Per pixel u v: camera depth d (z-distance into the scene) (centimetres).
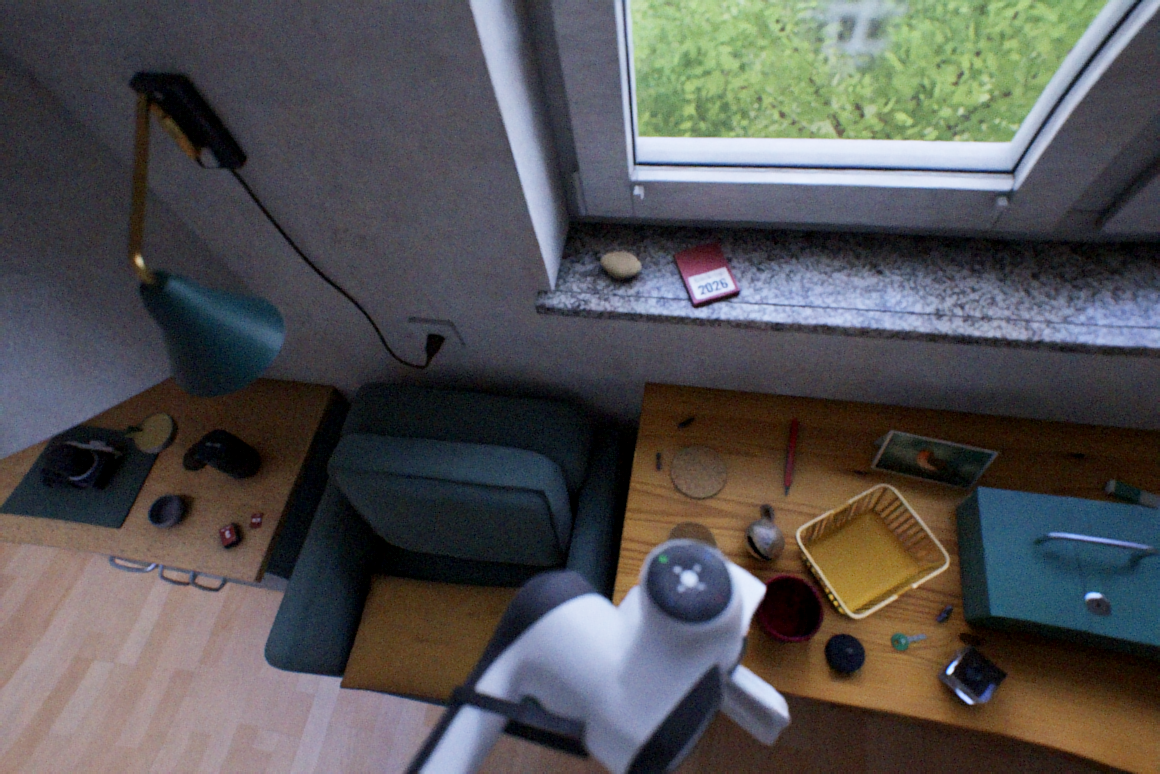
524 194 76.6
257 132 75.7
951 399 101.2
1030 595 81.6
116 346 86.8
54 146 77.5
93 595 189.4
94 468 137.0
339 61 64.4
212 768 162.4
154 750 166.5
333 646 126.2
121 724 170.8
